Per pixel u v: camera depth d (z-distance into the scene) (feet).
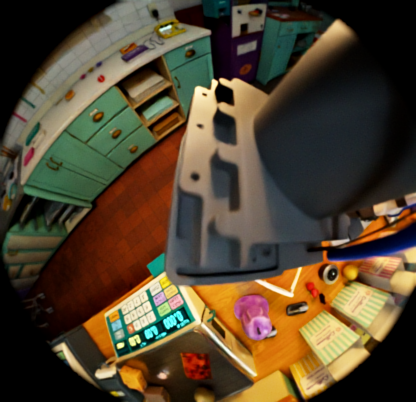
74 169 3.055
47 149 2.073
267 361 0.961
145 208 4.569
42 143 2.019
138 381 0.624
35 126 2.073
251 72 4.690
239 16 2.364
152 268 1.201
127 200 4.690
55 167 2.548
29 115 1.957
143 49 2.124
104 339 1.104
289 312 1.014
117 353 0.836
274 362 0.949
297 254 0.225
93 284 4.140
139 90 2.974
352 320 0.727
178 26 2.269
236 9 2.133
